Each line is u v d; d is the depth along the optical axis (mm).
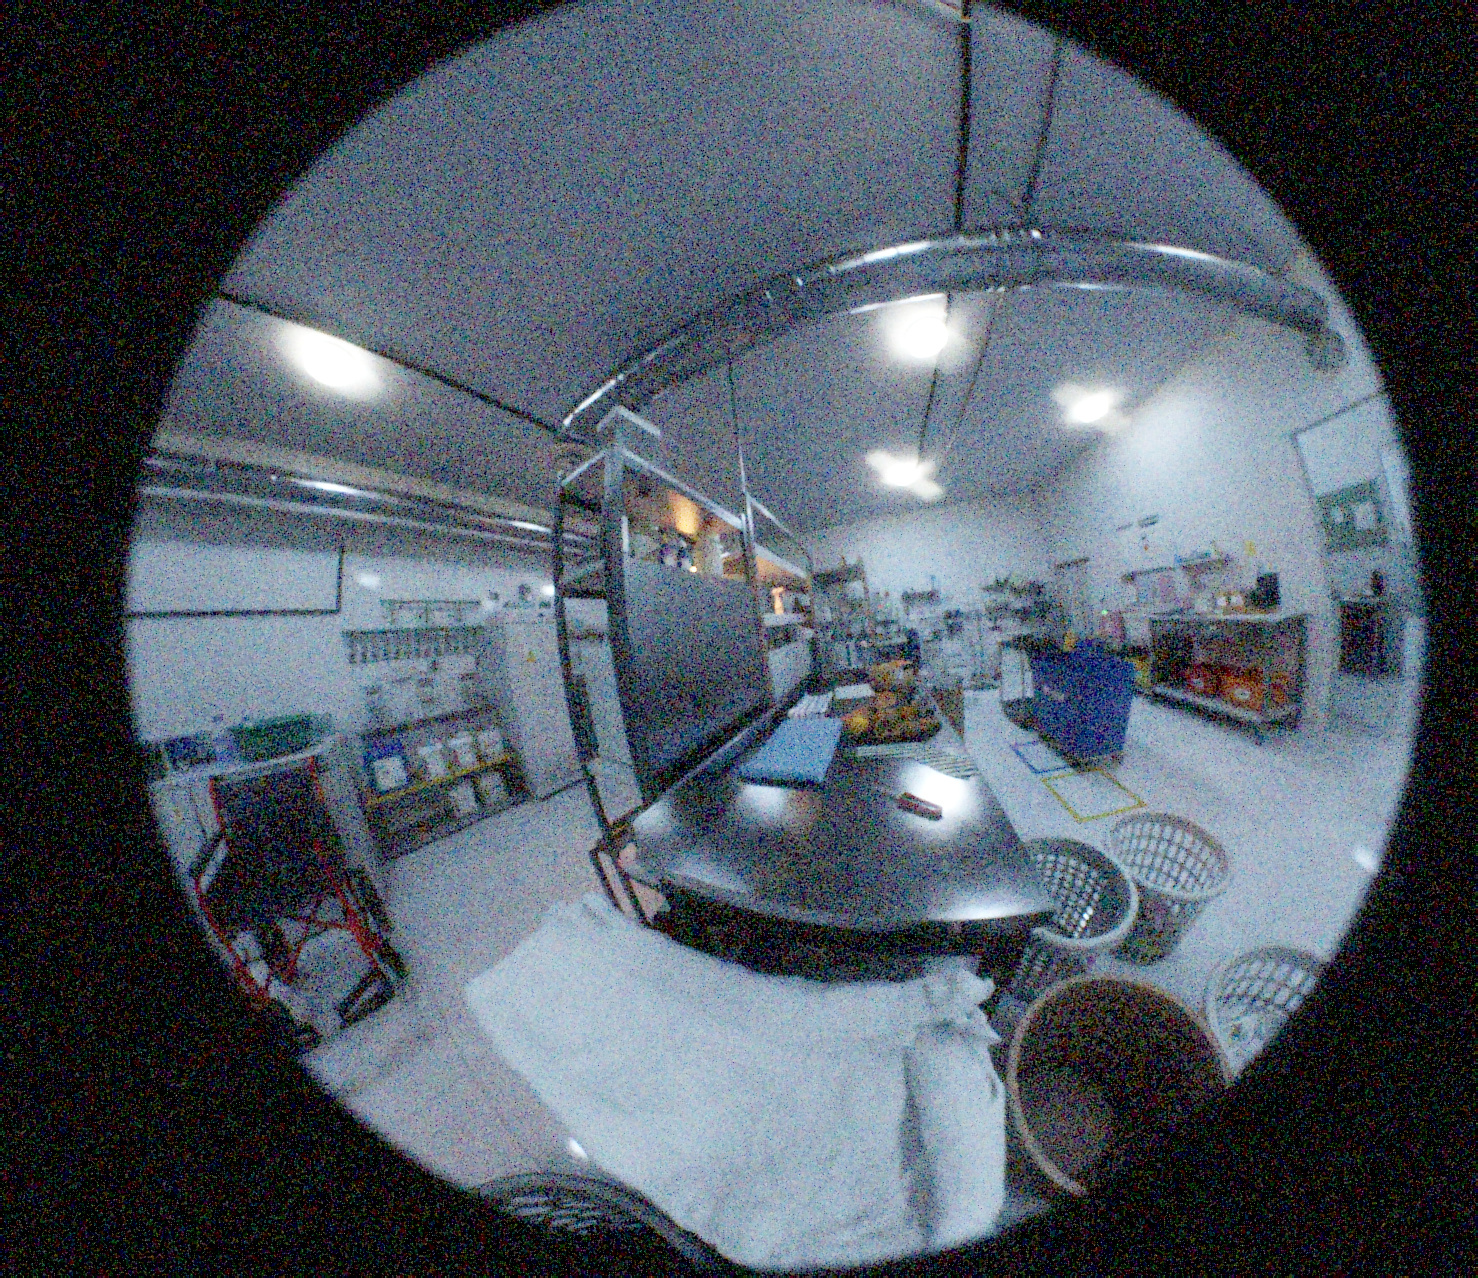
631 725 532
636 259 657
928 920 235
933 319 1059
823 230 635
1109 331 754
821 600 2459
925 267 566
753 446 2357
